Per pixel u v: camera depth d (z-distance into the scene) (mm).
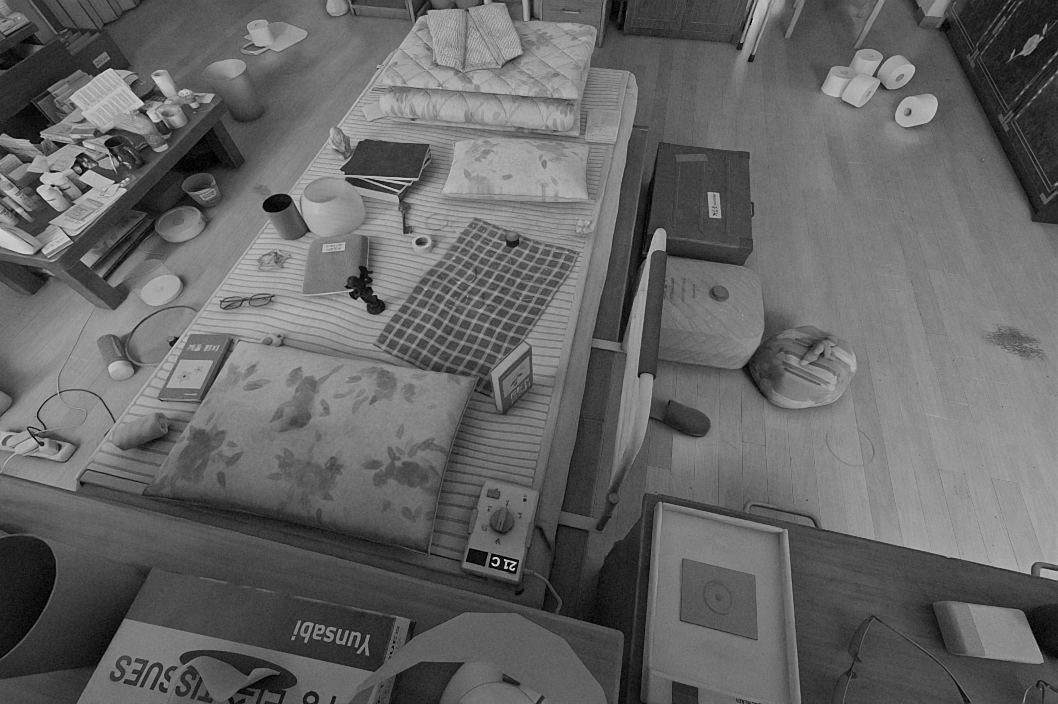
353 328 1176
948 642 620
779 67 2812
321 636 380
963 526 1403
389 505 845
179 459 899
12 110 2283
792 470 1504
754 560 674
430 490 877
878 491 1463
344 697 358
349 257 1244
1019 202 2141
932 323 1797
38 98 2337
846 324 1803
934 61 2803
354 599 460
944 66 2770
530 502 900
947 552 1366
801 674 615
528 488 950
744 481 1489
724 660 610
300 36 3141
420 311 1197
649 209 1913
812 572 679
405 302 1213
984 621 614
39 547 415
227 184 2340
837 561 686
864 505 1442
